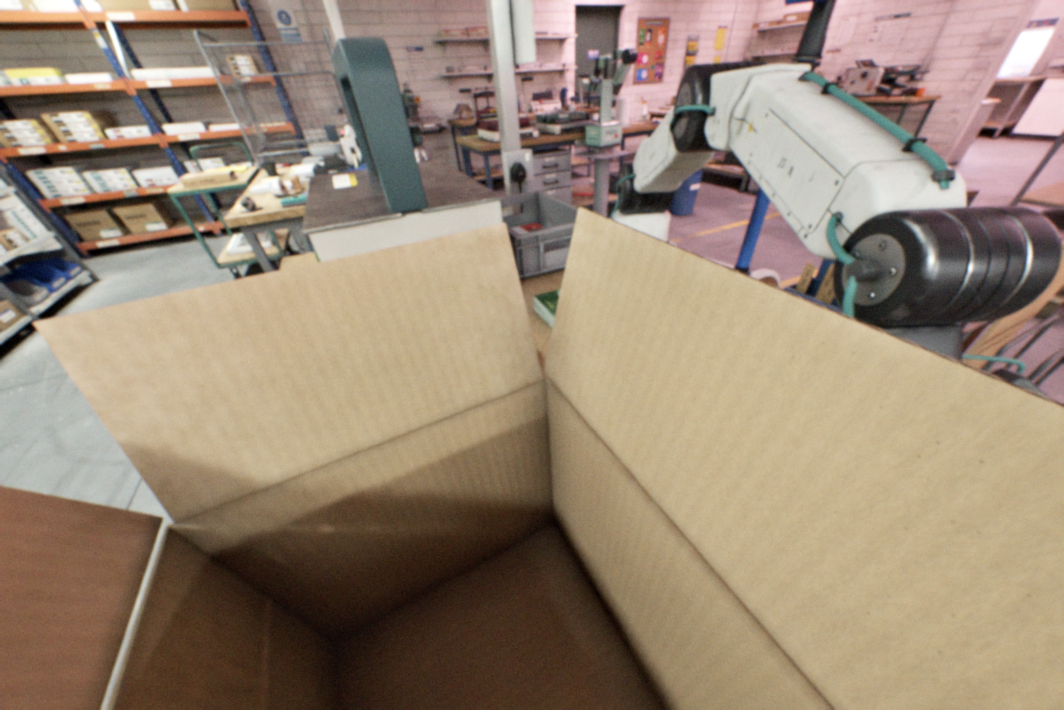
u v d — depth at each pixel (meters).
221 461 0.189
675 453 0.163
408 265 0.208
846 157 0.274
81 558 0.150
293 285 0.187
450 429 0.244
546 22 4.962
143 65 3.675
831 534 0.112
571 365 0.228
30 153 3.278
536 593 0.338
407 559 0.300
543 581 0.346
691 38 5.935
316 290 0.192
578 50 5.462
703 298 0.140
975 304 0.219
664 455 0.169
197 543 0.199
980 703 0.088
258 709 0.199
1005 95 6.595
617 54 2.823
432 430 0.237
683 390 0.155
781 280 2.664
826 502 0.112
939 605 0.093
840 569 0.111
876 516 0.102
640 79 5.923
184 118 3.989
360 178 0.902
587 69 5.659
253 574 0.230
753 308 0.124
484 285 0.228
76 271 3.128
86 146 3.396
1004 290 0.213
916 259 0.215
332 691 0.282
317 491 0.219
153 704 0.145
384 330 0.210
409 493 0.259
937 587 0.092
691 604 0.181
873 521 0.102
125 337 0.164
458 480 0.277
